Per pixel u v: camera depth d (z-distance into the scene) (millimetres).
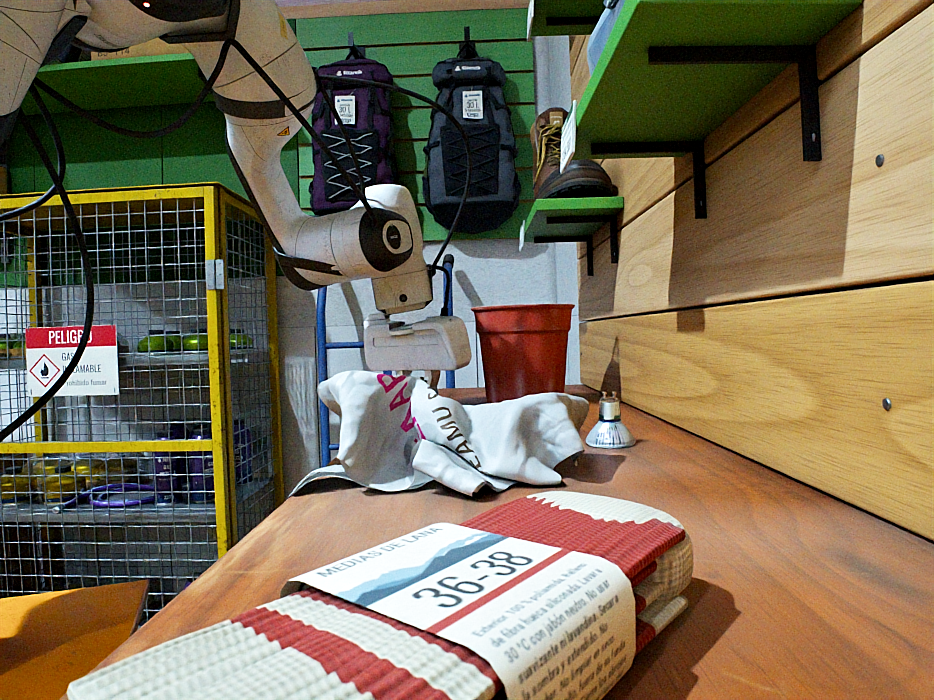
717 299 564
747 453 508
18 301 1870
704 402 604
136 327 1863
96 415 1871
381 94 1702
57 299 1867
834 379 378
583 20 863
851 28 342
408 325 913
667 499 403
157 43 1558
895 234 315
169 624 240
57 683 425
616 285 967
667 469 491
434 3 1823
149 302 1824
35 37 449
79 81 1624
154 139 1843
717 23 354
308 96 663
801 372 418
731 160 520
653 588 220
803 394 416
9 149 1853
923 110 289
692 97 471
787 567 279
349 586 178
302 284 837
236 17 578
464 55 1805
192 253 1846
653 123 530
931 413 293
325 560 311
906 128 302
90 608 554
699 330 613
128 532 1875
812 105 382
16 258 1756
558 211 912
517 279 1835
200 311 1858
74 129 1848
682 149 582
